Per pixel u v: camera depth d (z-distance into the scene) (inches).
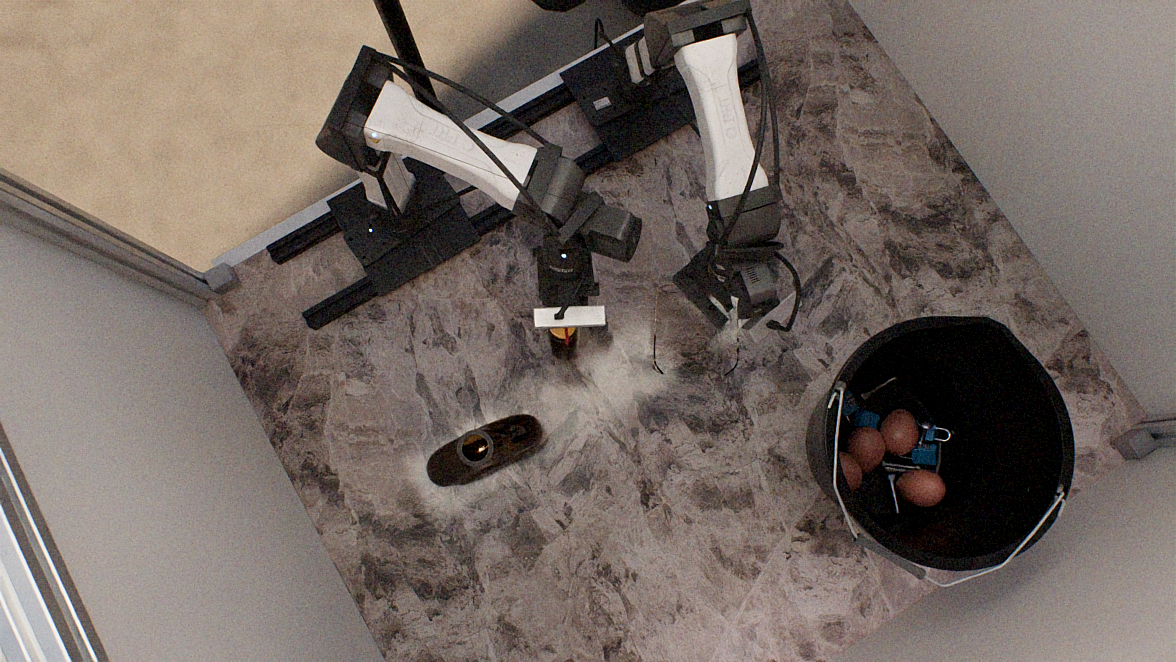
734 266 35.56
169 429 35.62
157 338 39.92
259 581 35.68
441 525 46.33
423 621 45.32
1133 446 46.03
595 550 46.12
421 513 46.46
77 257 36.34
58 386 29.01
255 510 39.62
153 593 27.48
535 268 49.29
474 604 45.51
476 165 31.15
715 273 39.10
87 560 25.08
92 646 20.90
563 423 47.50
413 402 47.68
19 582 20.14
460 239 48.12
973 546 37.46
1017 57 42.14
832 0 52.92
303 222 49.88
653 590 45.72
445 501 46.59
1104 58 37.24
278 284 48.99
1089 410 47.83
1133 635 30.21
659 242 49.65
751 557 46.10
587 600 45.60
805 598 45.69
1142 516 39.15
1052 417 37.60
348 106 29.95
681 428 47.48
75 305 33.65
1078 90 39.64
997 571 43.17
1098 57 37.52
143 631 25.77
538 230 33.61
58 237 34.52
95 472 28.23
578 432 47.40
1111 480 45.73
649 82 42.74
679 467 47.05
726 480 46.92
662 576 45.87
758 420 47.60
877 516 45.77
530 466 47.01
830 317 48.82
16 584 20.13
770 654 45.10
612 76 50.20
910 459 46.59
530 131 31.21
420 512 46.47
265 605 34.93
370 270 47.72
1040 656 32.69
